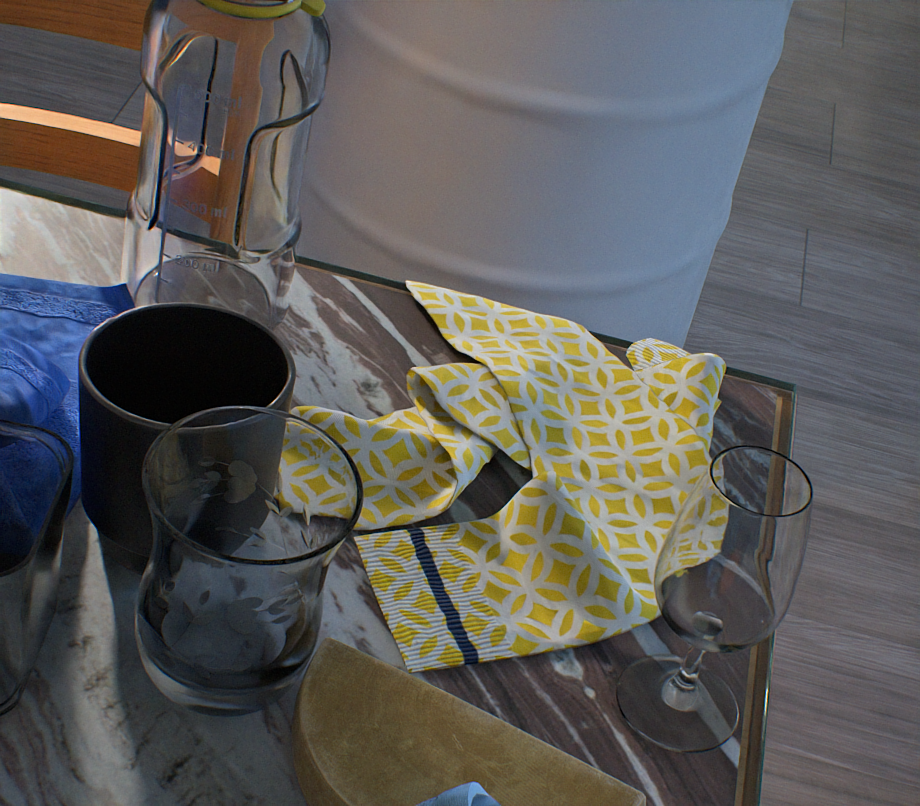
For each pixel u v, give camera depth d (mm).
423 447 817
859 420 2119
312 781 650
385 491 800
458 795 616
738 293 2280
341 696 672
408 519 788
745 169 2520
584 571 765
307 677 678
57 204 928
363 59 1702
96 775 659
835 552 1932
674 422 852
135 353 741
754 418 890
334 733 659
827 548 1935
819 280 2335
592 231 1737
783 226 2421
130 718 682
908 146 2651
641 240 1770
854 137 2644
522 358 873
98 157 1175
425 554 774
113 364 734
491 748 662
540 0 1577
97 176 1183
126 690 692
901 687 1793
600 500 819
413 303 915
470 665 732
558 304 1789
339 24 1718
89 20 1129
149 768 666
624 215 1736
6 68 2395
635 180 1711
